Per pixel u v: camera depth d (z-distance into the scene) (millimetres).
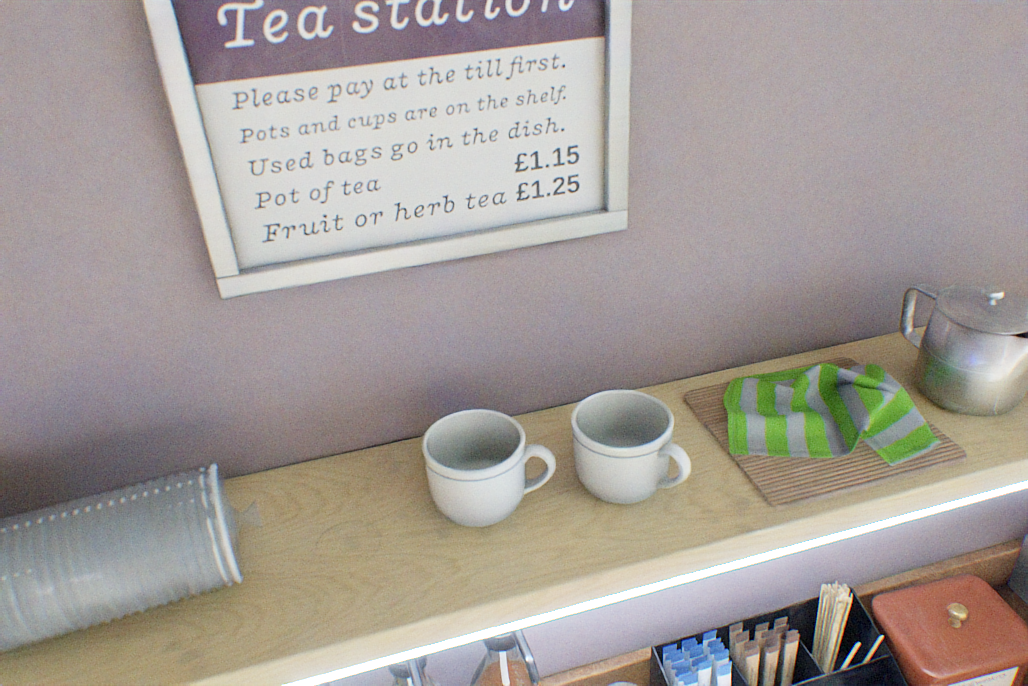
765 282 805
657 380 827
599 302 761
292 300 674
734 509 670
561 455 739
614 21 619
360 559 645
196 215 620
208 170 589
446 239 669
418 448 758
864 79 726
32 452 675
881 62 722
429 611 598
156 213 611
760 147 729
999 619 994
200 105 575
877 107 744
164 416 693
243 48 565
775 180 751
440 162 644
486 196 669
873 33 706
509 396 784
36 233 594
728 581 1017
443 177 650
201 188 593
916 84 743
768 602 1061
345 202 638
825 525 667
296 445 743
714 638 999
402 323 714
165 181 601
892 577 1103
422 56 601
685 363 826
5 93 546
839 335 867
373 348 717
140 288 634
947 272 867
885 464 700
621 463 650
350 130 612
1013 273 896
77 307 628
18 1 523
